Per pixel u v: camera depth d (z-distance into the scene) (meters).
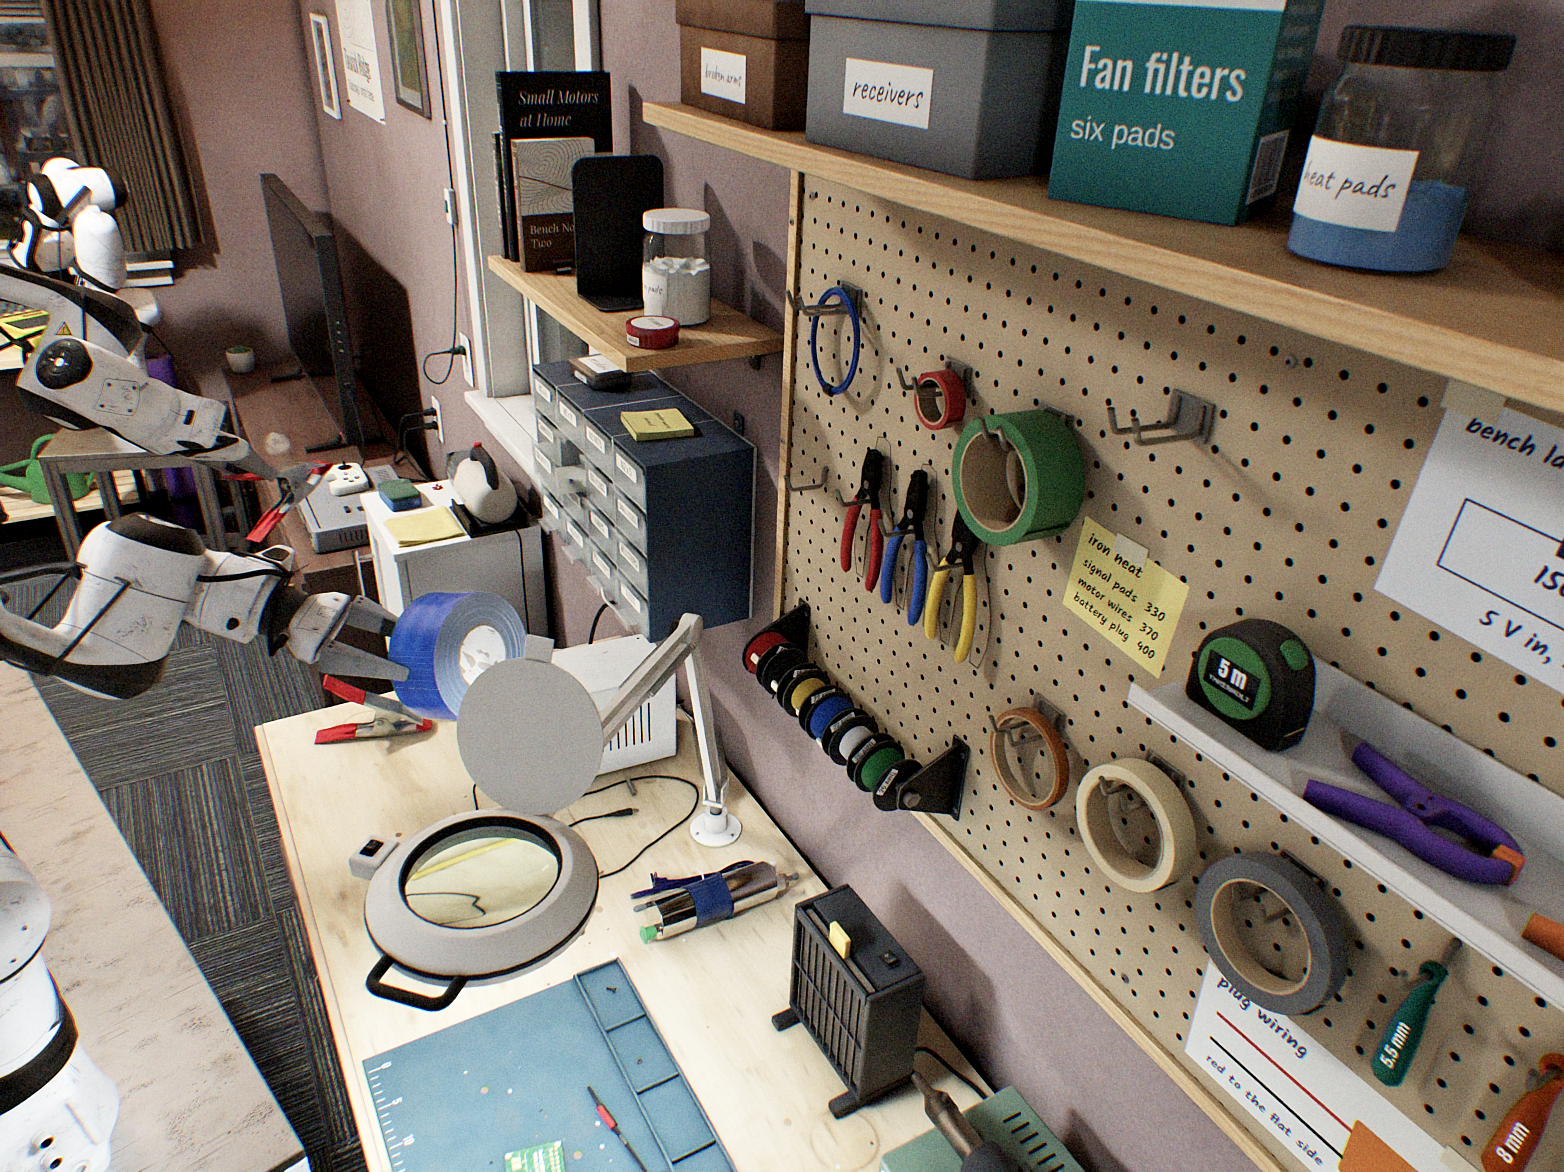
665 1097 1.187
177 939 1.312
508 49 2.144
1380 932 0.726
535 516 2.336
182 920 2.351
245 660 3.210
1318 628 0.717
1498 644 0.618
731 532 1.443
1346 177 0.501
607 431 1.429
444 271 2.621
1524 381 0.413
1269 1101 0.843
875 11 0.728
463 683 1.242
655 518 1.375
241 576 1.172
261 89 3.570
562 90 1.470
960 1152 0.981
